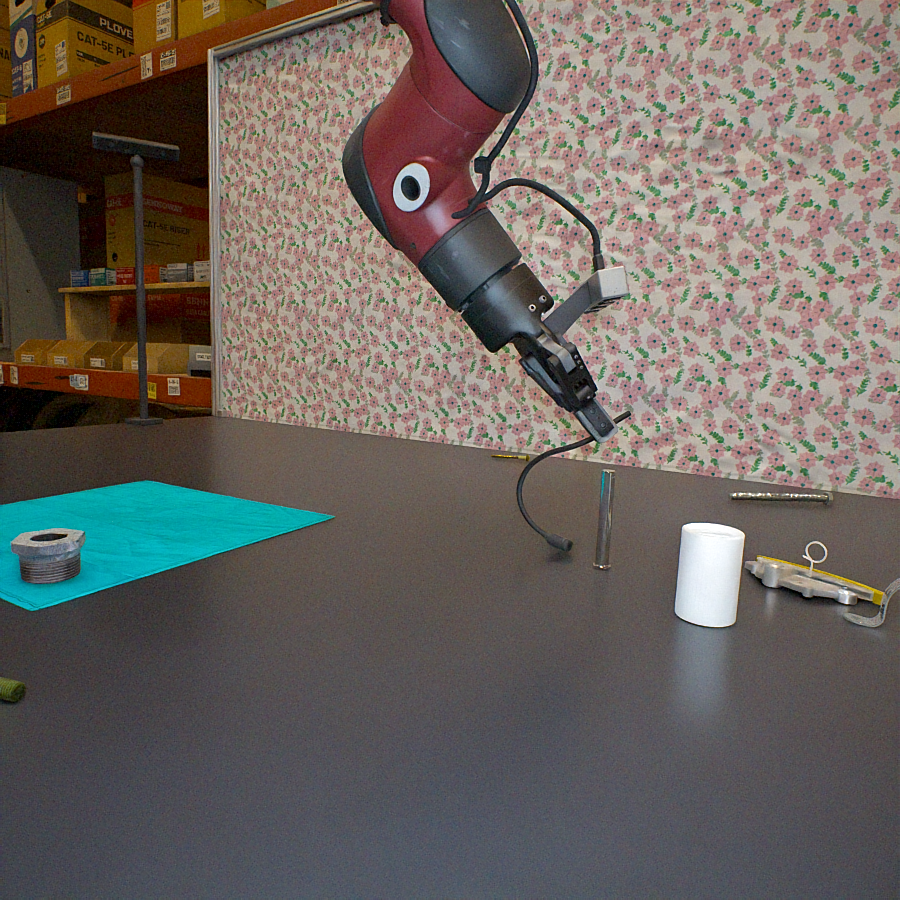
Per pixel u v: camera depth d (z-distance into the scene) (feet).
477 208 1.857
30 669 1.208
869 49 2.922
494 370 4.130
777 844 0.830
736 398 3.386
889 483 3.061
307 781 0.927
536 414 4.006
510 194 3.946
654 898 0.742
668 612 1.594
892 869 0.791
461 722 1.090
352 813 0.865
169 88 7.179
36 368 8.225
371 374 4.663
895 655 1.390
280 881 0.749
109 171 10.803
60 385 7.976
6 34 8.570
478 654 1.340
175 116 8.077
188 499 2.564
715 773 0.974
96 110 7.922
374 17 4.336
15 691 1.088
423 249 1.870
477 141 1.714
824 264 3.111
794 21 3.066
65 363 8.004
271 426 4.987
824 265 3.111
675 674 1.280
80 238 11.743
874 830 0.859
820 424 3.191
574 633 1.457
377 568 1.845
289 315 5.034
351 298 4.689
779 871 0.785
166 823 0.833
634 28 3.460
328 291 4.798
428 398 4.422
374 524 2.307
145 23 6.605
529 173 3.866
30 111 7.713
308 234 4.845
